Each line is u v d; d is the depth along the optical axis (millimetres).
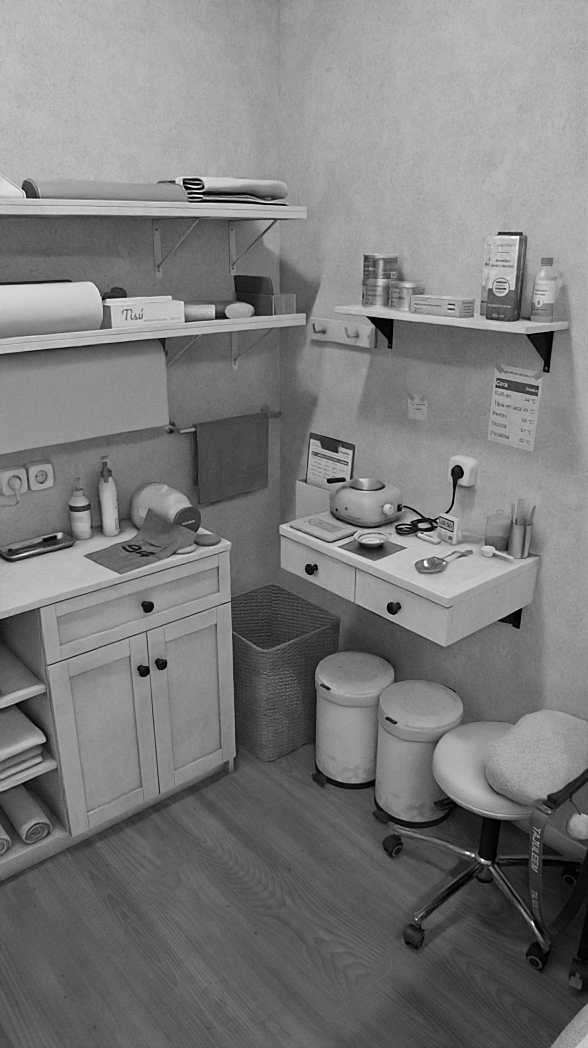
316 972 1874
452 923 2013
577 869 2108
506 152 1867
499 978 1855
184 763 2424
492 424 2092
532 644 2160
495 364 2039
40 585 1996
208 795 2486
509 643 2223
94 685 2115
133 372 2187
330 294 2451
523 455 2040
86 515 2277
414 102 2035
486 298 1931
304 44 2282
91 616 2047
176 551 2193
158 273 2315
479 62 1861
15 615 2091
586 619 2006
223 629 2364
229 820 2378
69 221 2097
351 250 2338
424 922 2016
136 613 2141
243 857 2234
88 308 1913
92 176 2103
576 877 2099
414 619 1940
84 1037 1705
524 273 1910
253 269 2540
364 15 2089
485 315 1947
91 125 2060
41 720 2136
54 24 1922
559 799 1696
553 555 2040
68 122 2018
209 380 2550
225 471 2582
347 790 2512
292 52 2327
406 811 2334
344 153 2266
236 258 2485
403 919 2026
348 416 2519
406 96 2050
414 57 2000
